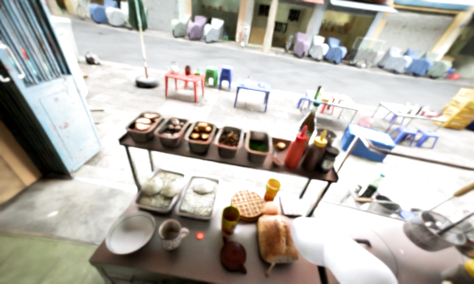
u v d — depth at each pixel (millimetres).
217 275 701
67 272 1243
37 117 1420
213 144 817
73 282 1206
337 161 2676
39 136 1577
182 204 899
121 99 3330
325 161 727
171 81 4414
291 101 4400
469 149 3547
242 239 827
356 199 1077
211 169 2204
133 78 4248
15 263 1257
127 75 4349
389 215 1059
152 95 3641
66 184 1770
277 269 746
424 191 2399
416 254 887
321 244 410
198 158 738
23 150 1627
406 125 3993
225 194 1018
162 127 766
